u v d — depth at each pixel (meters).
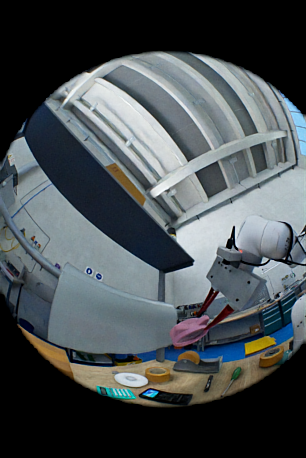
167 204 7.154
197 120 3.087
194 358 0.207
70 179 0.300
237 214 4.390
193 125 3.556
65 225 1.561
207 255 4.177
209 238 4.668
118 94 1.577
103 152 3.333
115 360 0.564
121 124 3.364
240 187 5.288
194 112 2.754
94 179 0.324
